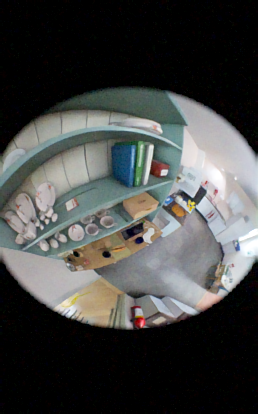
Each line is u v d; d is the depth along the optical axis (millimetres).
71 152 158
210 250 896
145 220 975
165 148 300
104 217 501
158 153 378
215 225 1281
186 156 657
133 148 178
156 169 385
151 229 860
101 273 935
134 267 1139
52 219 184
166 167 357
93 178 360
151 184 356
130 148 178
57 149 57
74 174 270
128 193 300
